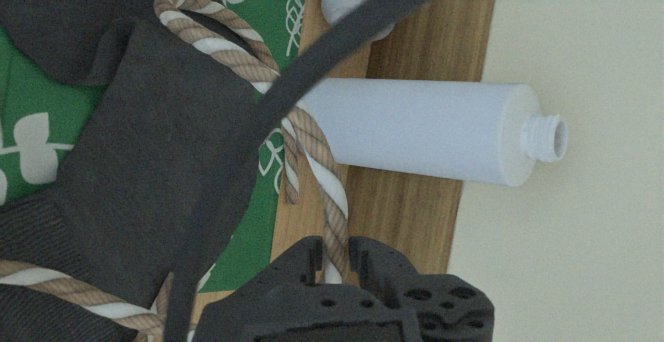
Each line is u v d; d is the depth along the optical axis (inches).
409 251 15.89
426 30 16.56
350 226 17.10
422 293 5.56
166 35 11.28
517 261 15.03
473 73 15.86
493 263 15.38
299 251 7.66
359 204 17.03
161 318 9.12
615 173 13.99
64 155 11.02
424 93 13.24
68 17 10.69
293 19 15.05
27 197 10.31
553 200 14.73
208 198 2.25
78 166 11.15
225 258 14.24
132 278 12.09
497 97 12.22
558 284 14.38
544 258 14.66
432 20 16.50
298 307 5.20
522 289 14.86
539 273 14.67
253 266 14.96
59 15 10.57
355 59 17.16
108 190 11.66
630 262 13.54
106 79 10.99
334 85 14.87
